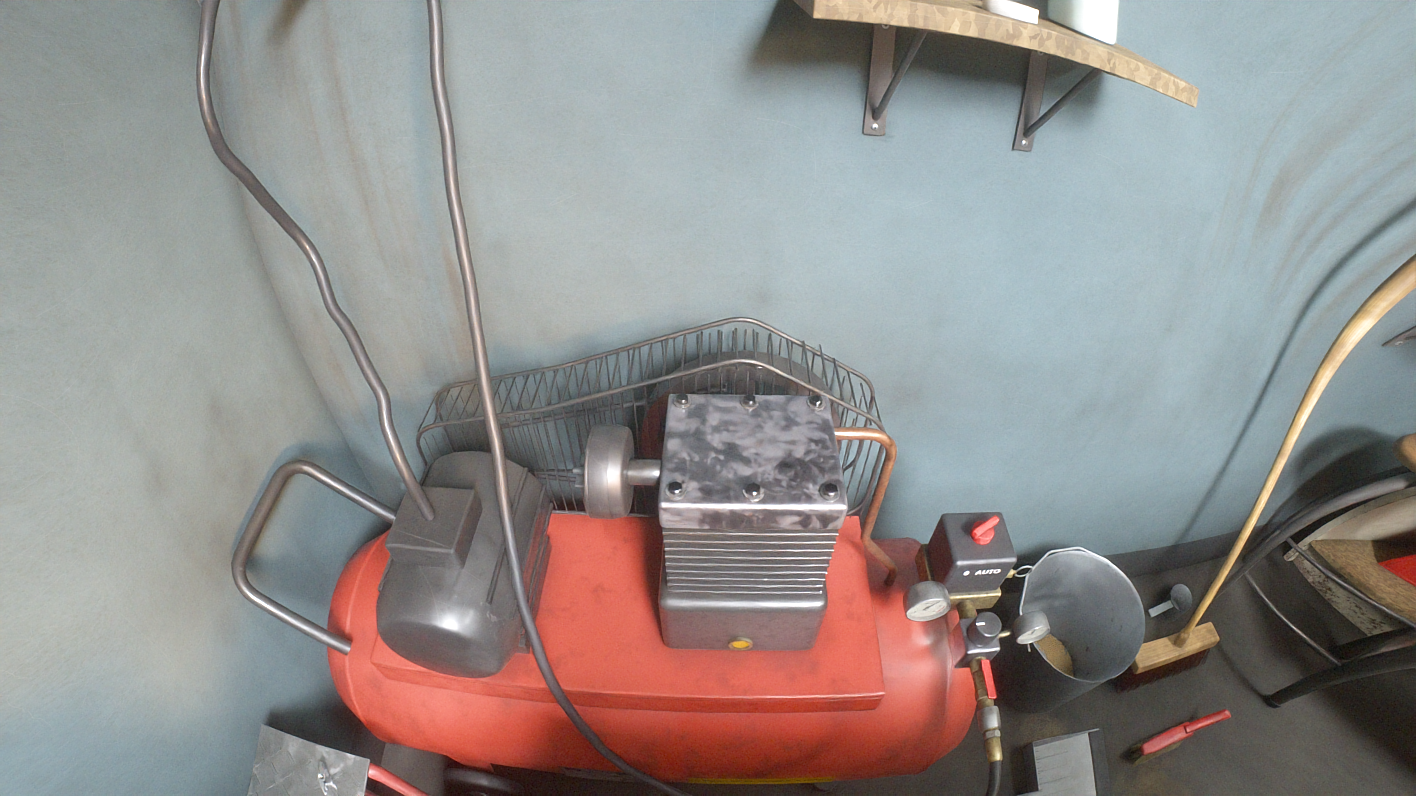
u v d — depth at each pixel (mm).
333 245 717
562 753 700
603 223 696
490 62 567
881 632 704
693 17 536
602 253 723
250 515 708
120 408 447
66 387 371
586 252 723
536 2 525
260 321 737
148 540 481
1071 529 1080
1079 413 867
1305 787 788
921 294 741
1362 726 861
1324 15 426
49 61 351
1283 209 568
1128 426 883
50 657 356
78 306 379
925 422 892
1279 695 869
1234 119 502
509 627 585
